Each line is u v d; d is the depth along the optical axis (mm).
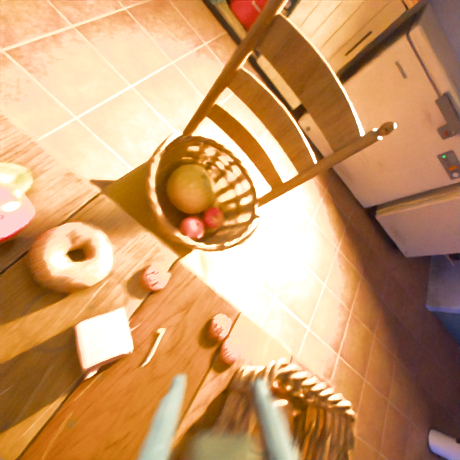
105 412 280
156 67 1298
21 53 969
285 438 150
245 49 506
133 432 291
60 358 269
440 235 1842
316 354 1493
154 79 1276
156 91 1267
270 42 495
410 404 1926
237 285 1289
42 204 289
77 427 265
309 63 498
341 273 1796
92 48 1130
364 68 1364
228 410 335
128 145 1127
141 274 329
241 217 685
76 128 1022
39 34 1020
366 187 1910
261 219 598
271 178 740
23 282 265
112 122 1109
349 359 1647
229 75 559
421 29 1130
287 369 324
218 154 661
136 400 299
